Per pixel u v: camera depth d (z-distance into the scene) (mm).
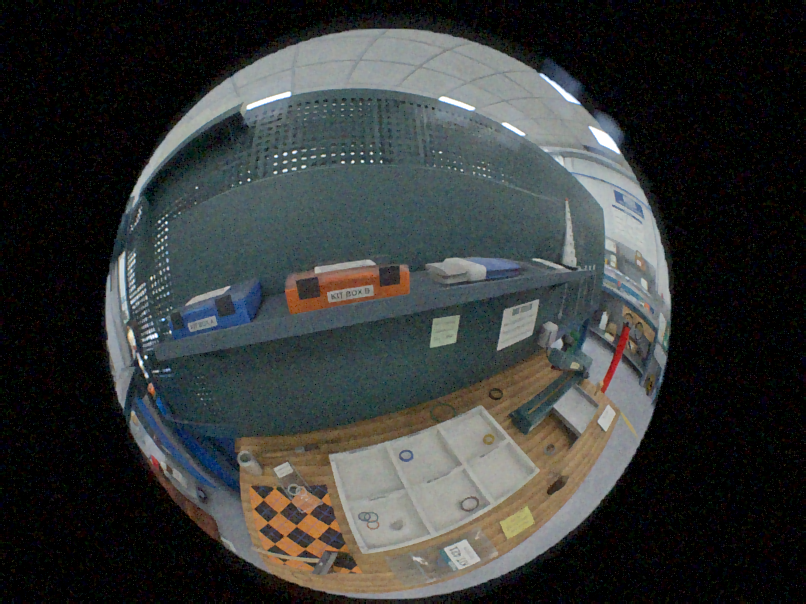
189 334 215
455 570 94
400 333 486
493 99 1234
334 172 318
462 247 456
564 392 457
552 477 267
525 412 442
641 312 913
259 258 332
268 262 341
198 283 296
